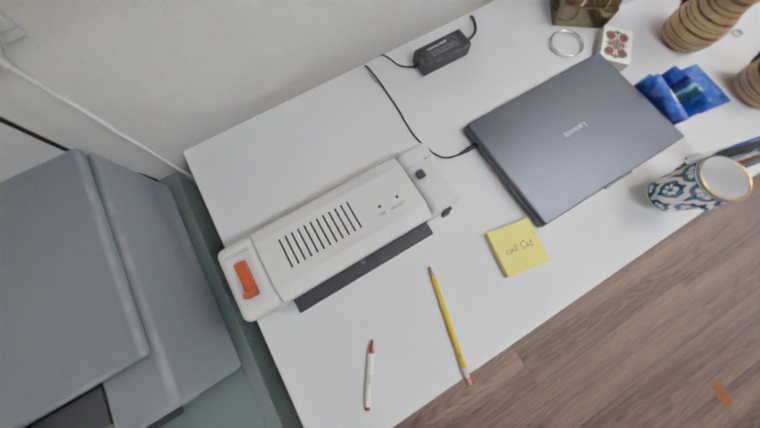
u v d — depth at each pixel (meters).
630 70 0.516
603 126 0.457
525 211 0.443
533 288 0.411
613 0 0.521
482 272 0.418
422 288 0.412
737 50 0.527
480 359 0.385
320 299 0.381
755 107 0.493
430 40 0.540
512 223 0.428
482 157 0.470
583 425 0.998
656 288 1.125
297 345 0.392
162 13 0.333
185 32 0.363
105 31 0.320
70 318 0.286
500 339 0.392
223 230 0.439
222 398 0.410
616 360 1.054
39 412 0.263
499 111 0.467
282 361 0.387
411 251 0.427
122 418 0.274
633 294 1.119
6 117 0.341
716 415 1.003
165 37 0.356
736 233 1.184
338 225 0.370
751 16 0.550
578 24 0.540
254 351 0.437
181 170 0.528
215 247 0.501
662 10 0.556
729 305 1.105
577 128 0.457
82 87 0.356
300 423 0.451
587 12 0.516
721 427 0.993
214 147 0.479
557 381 1.037
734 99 0.497
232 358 0.400
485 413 1.010
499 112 0.466
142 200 0.400
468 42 0.501
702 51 0.527
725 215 1.206
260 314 0.344
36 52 0.304
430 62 0.490
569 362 1.054
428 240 0.432
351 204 0.378
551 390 1.029
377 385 0.377
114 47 0.337
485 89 0.507
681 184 0.389
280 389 0.449
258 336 0.475
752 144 0.386
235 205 0.450
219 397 0.410
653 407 1.011
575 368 1.048
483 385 1.035
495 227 0.436
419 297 0.408
